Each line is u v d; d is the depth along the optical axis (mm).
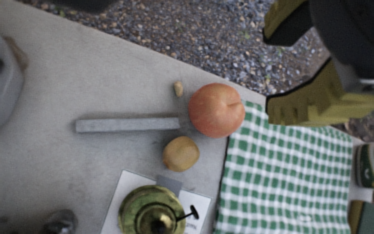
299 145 444
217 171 392
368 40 61
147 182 354
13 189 296
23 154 308
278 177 419
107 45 370
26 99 320
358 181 485
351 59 72
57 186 315
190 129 389
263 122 425
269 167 417
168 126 362
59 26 350
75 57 351
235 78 1307
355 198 482
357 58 70
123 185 343
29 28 335
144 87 377
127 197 338
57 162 321
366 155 473
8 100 288
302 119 108
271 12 142
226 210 370
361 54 67
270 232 381
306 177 439
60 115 332
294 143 441
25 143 311
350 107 88
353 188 484
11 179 297
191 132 389
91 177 332
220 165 395
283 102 129
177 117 386
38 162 312
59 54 344
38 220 300
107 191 335
